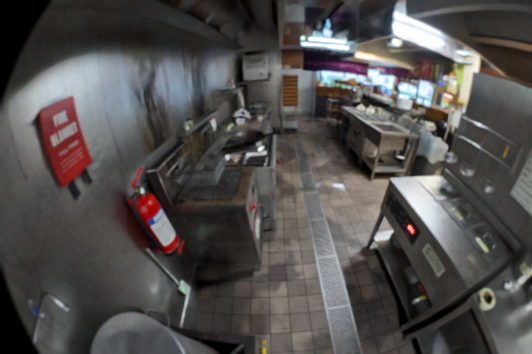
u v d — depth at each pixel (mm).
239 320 1077
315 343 967
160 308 724
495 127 743
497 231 741
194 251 1217
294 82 3847
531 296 296
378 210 2150
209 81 1685
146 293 651
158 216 728
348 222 1983
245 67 2802
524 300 326
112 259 480
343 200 2306
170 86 977
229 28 1505
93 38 227
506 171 697
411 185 1192
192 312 1056
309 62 4207
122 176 615
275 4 1507
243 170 1303
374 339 958
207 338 643
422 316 792
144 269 694
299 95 5871
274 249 1666
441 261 726
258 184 1493
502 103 637
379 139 2389
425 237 874
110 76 424
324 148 3686
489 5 187
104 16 214
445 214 929
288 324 1086
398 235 1154
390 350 864
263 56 2732
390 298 1227
